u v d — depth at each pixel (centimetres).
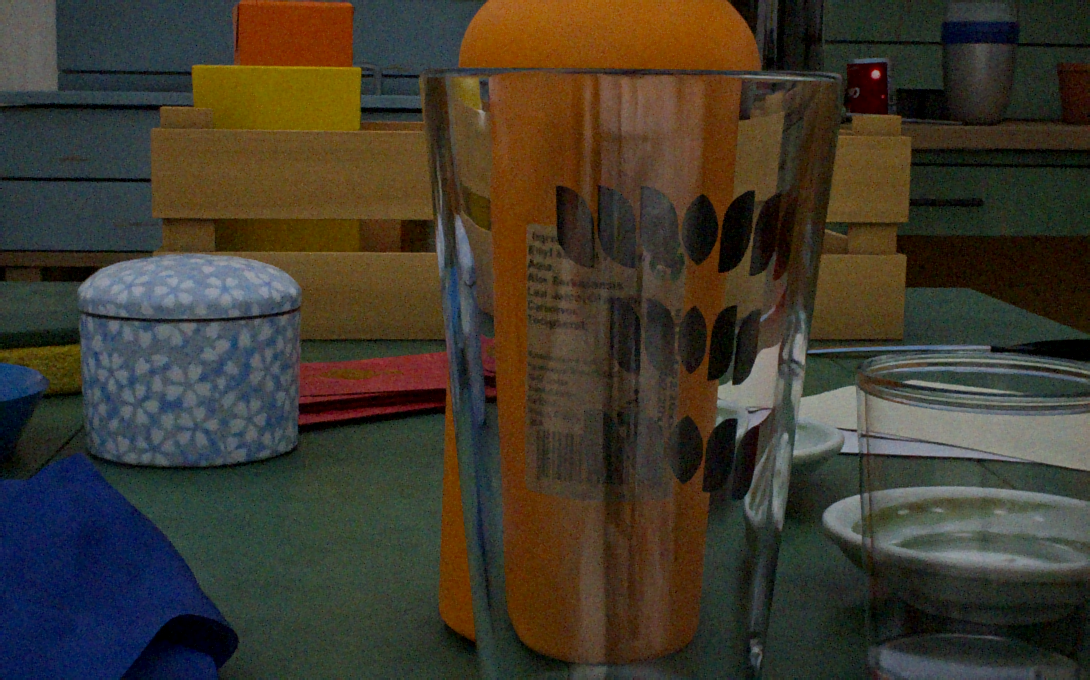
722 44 44.0
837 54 286.4
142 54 280.5
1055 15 287.5
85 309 68.5
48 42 281.6
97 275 69.3
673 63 43.1
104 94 240.4
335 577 53.3
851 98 248.5
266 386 68.9
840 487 66.1
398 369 84.8
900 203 104.1
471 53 45.1
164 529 58.7
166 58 280.8
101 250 244.9
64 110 241.8
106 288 67.8
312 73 104.9
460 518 46.5
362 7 281.4
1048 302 297.1
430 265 102.1
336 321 102.0
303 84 104.9
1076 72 263.7
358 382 81.1
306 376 82.7
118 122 242.4
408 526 59.5
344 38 114.2
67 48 279.7
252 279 68.6
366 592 51.7
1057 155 238.3
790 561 55.7
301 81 104.9
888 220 104.2
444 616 47.6
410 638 47.5
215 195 100.4
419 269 102.1
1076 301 297.3
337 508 61.9
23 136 241.9
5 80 282.0
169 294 66.8
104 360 67.9
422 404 80.0
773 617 49.8
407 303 102.3
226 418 67.9
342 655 46.0
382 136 100.8
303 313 101.8
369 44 282.3
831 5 285.2
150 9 279.6
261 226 105.8
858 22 285.8
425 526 59.5
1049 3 287.2
